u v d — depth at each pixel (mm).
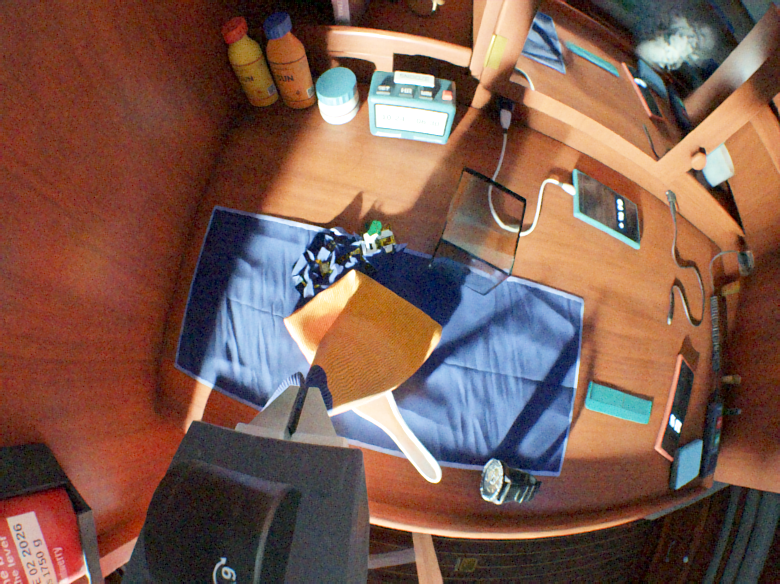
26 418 75
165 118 232
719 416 261
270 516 54
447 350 310
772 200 185
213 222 333
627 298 328
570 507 272
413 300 320
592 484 277
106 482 172
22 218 76
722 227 313
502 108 345
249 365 300
